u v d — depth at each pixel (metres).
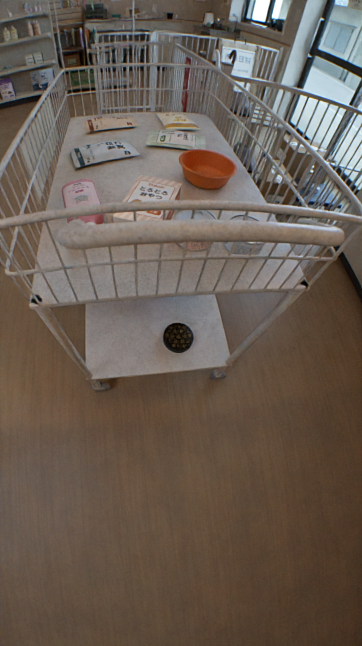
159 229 0.174
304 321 1.096
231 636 0.588
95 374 0.775
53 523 0.759
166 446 0.880
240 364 1.007
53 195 0.469
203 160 0.497
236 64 1.433
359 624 0.545
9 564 0.683
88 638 0.585
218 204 0.223
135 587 0.677
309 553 0.706
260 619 0.611
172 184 0.424
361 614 0.565
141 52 2.902
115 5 2.131
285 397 0.954
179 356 0.803
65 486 0.814
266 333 1.065
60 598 0.646
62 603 0.638
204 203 0.222
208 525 0.769
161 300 0.883
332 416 0.920
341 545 0.706
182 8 2.213
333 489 0.801
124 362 0.792
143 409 0.931
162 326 0.843
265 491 0.812
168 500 0.805
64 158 0.533
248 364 1.007
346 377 0.988
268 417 0.922
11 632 0.567
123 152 0.515
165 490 0.819
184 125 0.599
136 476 0.837
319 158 0.293
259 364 1.008
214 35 1.907
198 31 2.128
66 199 0.411
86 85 2.273
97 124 0.585
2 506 0.769
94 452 0.866
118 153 0.512
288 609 0.618
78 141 0.573
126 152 0.516
